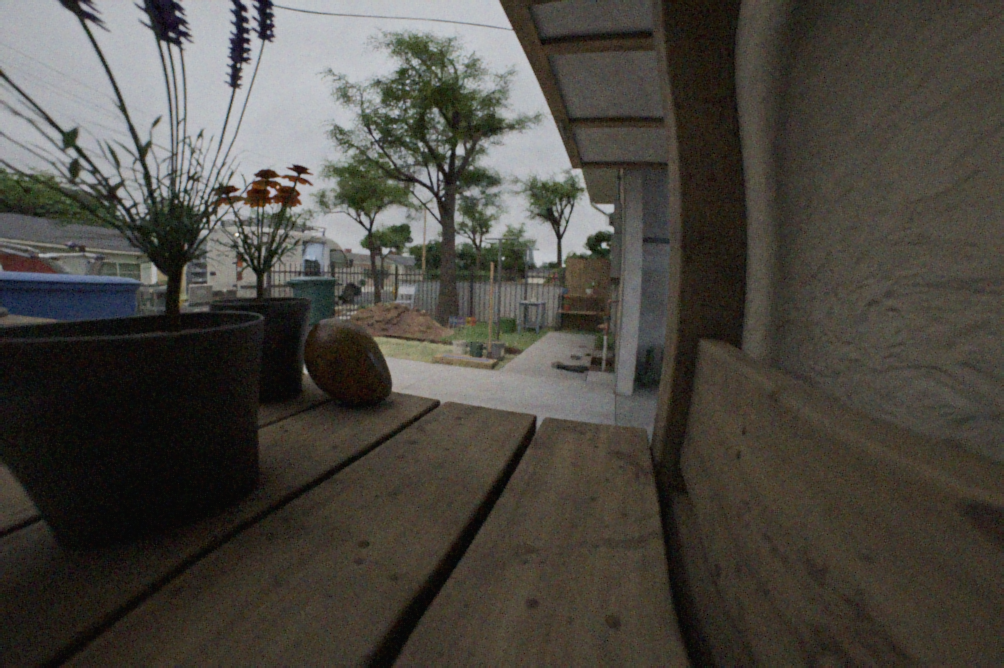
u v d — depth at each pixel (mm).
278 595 97
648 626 92
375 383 302
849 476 57
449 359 4053
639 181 2748
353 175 5392
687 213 198
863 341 115
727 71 175
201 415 124
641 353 3487
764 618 78
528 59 1328
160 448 112
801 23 165
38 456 102
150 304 4940
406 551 133
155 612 92
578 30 1114
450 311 7041
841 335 126
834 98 137
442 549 137
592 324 7046
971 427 91
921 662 52
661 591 106
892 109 115
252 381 158
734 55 235
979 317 90
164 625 89
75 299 1824
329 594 102
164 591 97
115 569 106
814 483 65
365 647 84
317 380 290
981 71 100
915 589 50
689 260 201
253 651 82
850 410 70
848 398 120
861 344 116
